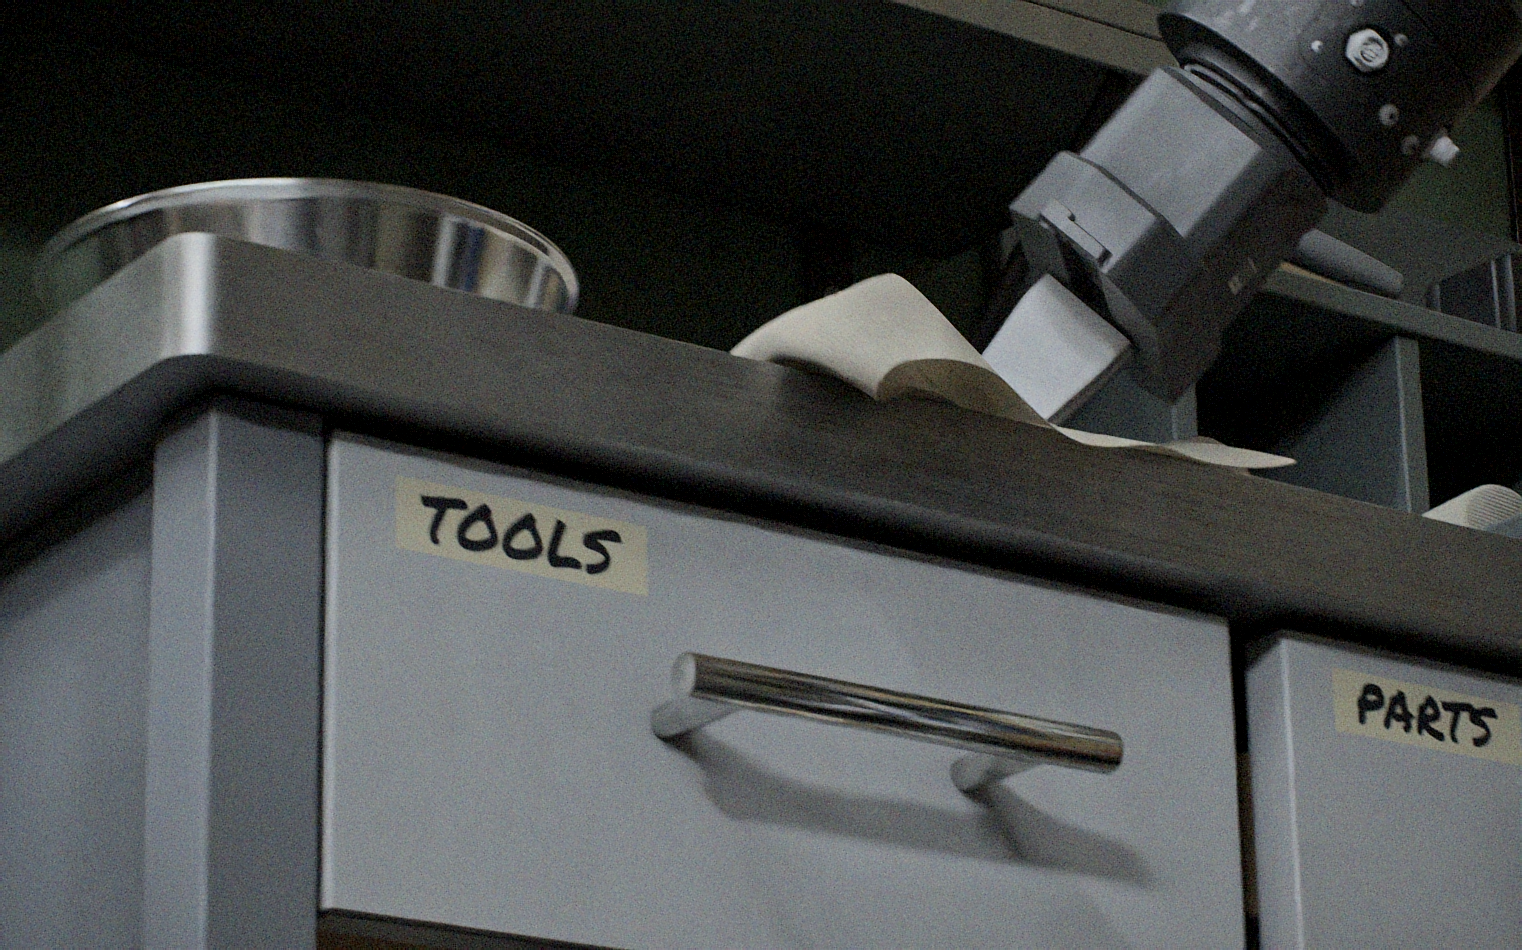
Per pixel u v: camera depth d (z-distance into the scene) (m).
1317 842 1.254
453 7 1.769
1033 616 1.216
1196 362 1.319
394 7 1.767
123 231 1.161
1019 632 1.211
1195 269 1.249
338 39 1.794
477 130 1.883
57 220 1.761
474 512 1.115
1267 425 2.072
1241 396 2.083
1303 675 1.270
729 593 1.156
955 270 2.038
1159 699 1.234
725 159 1.918
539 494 1.129
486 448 1.127
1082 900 1.197
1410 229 2.204
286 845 1.056
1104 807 1.211
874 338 1.149
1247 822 1.289
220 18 1.773
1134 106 1.269
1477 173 2.270
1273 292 1.962
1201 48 1.291
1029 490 1.202
